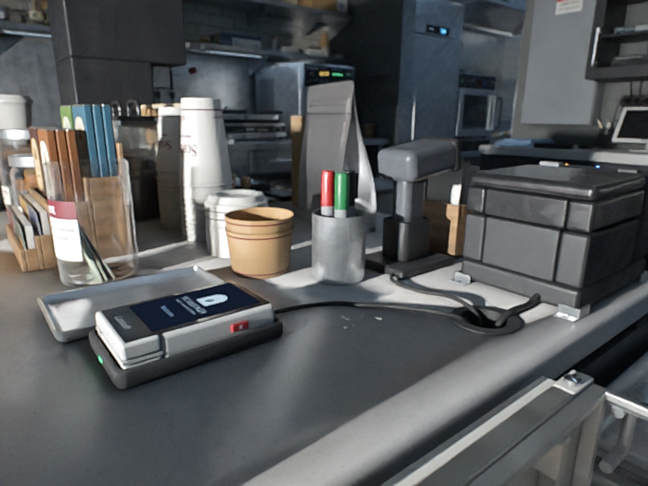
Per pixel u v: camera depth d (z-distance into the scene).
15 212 0.674
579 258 0.461
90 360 0.384
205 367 0.375
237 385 0.350
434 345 0.414
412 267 0.591
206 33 3.253
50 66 2.718
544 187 0.477
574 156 2.093
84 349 0.402
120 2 1.088
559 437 0.285
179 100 3.231
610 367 0.519
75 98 1.076
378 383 0.354
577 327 0.452
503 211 0.518
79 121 0.639
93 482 0.257
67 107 0.689
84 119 0.615
